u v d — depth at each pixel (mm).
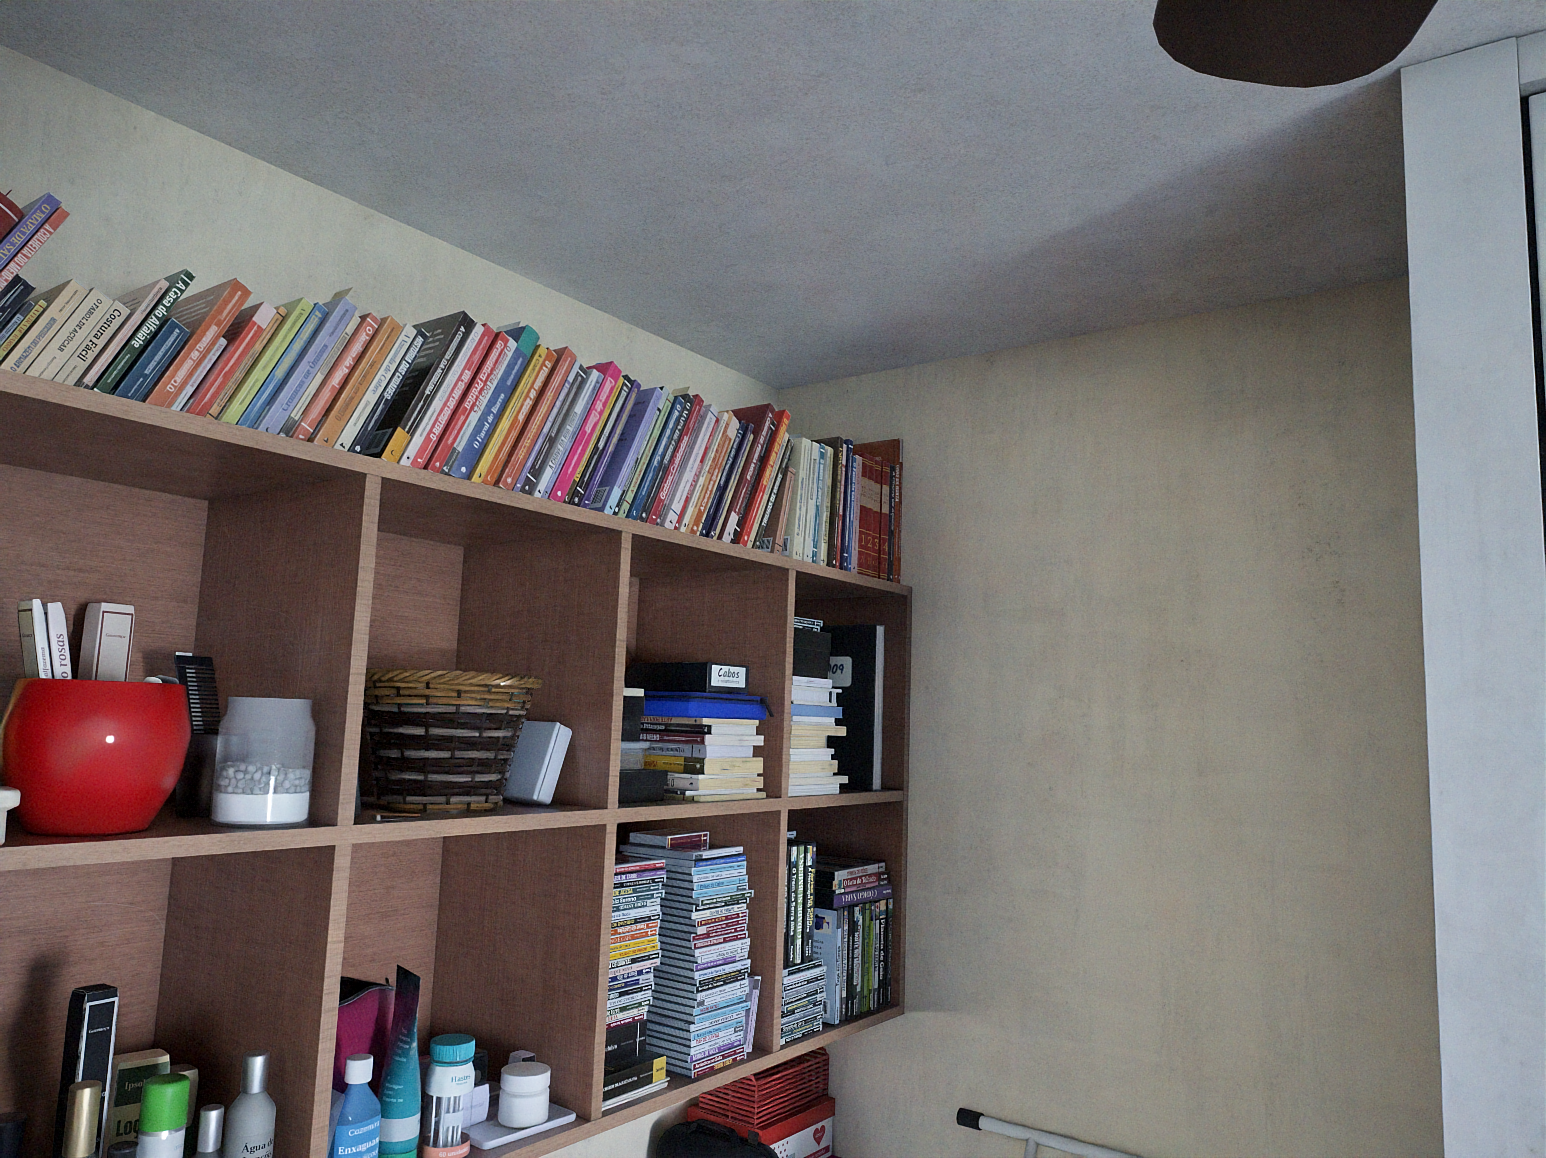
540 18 1119
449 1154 1229
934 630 2062
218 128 1357
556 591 1529
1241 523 1761
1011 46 1137
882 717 2018
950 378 2108
